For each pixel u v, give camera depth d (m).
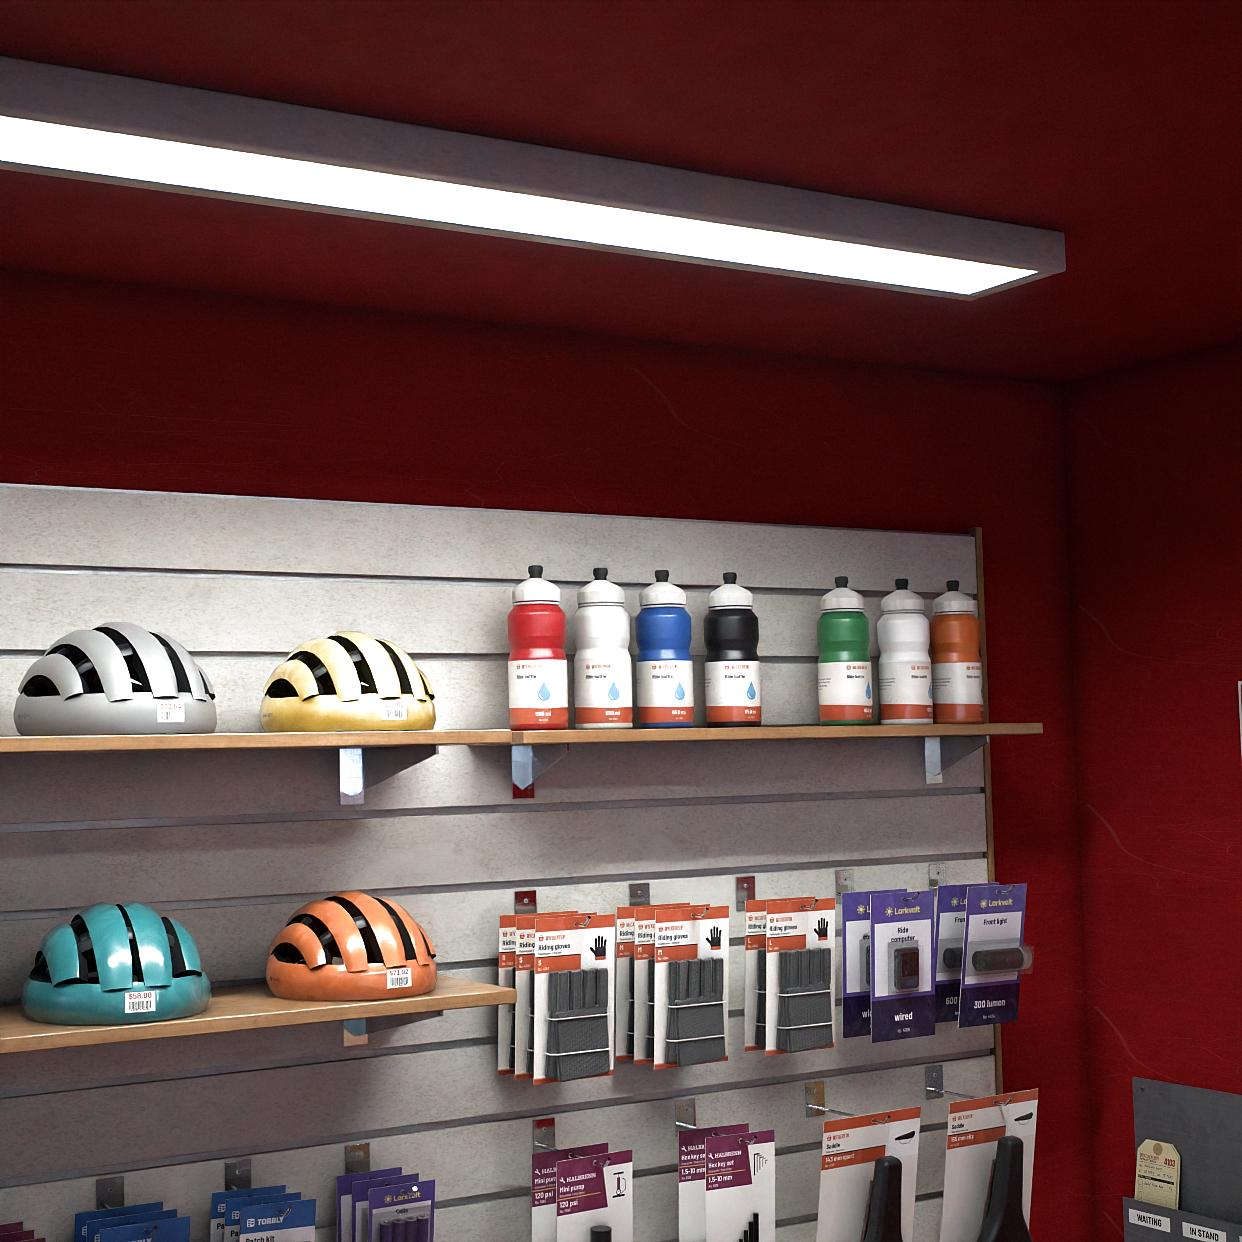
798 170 1.913
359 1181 2.259
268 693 2.213
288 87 1.644
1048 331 2.681
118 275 2.255
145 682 1.998
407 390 2.478
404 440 2.471
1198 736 2.835
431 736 2.142
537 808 2.524
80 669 2.001
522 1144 2.466
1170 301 2.518
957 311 2.545
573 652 2.558
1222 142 1.857
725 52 1.587
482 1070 2.444
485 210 1.876
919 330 2.655
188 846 2.265
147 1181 2.211
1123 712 2.962
